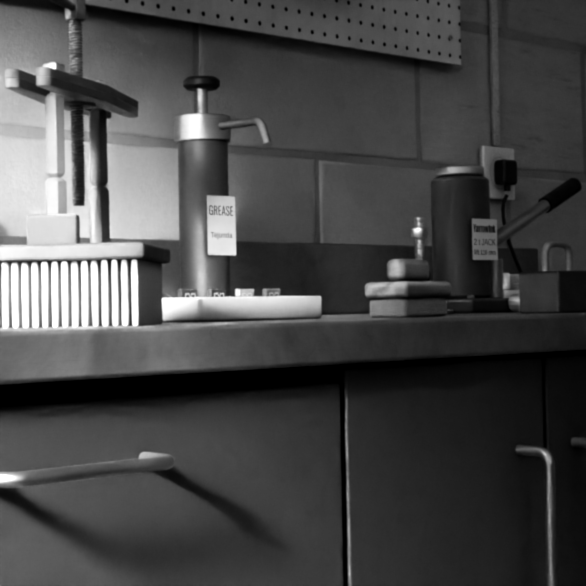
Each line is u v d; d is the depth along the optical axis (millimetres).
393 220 2236
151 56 1907
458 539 1332
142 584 1074
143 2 1867
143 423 1078
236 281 1975
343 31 2130
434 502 1309
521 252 2428
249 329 1134
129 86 1881
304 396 1197
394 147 2241
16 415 1000
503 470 1381
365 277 2157
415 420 1294
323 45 2135
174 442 1098
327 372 1246
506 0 2453
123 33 1875
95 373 1029
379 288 1420
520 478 1400
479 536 1353
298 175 2093
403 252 2218
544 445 1436
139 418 1075
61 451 1026
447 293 1453
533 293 1612
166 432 1093
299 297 1418
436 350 1293
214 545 1124
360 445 1243
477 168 1840
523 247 2469
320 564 1205
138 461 1025
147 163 1898
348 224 2164
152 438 1083
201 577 1114
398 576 1273
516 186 2459
